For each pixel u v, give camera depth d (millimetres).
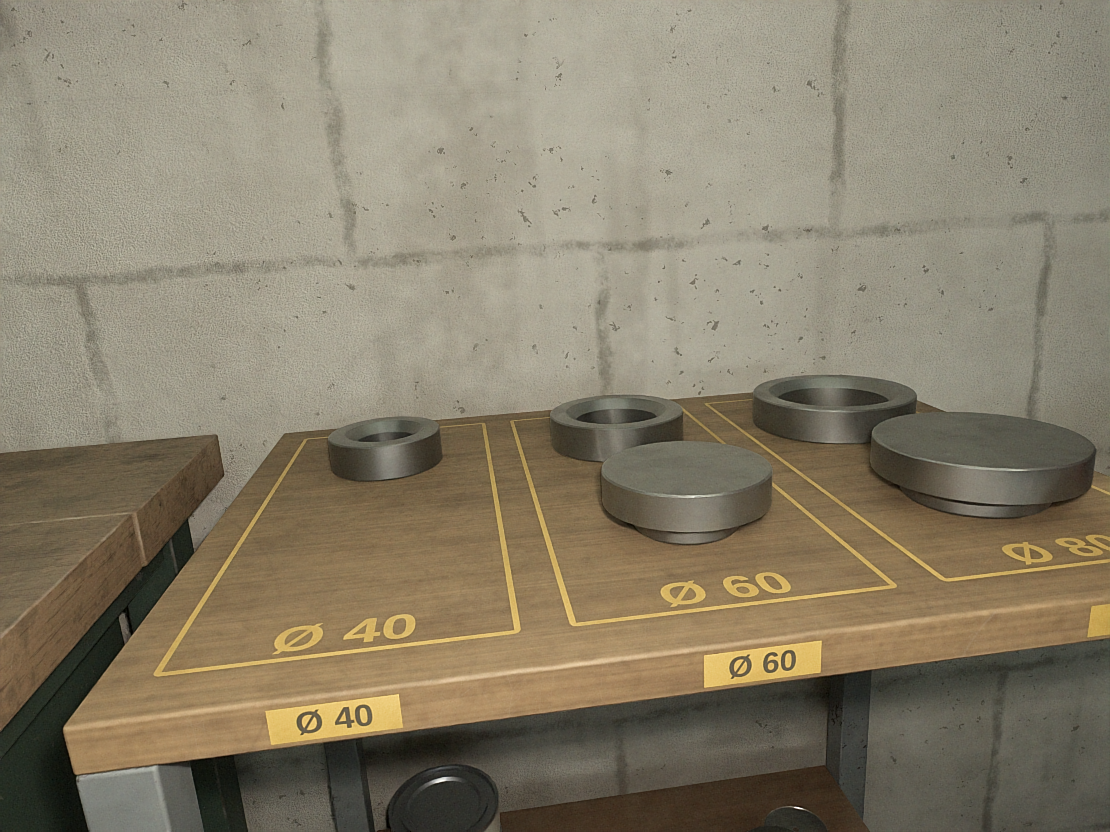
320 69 636
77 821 538
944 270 753
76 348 666
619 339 727
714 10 665
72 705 545
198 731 291
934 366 777
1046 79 719
